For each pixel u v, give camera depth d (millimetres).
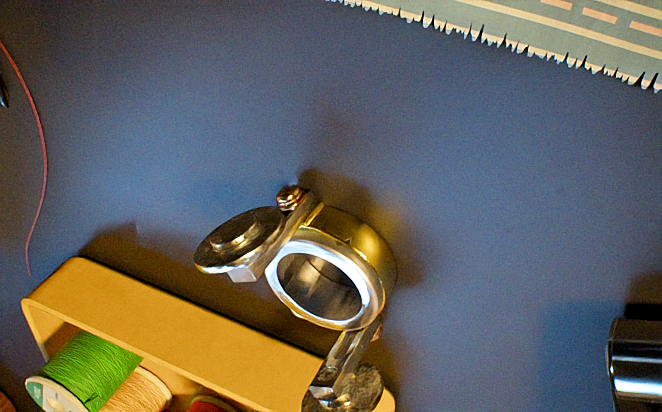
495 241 163
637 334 147
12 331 346
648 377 143
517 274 167
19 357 366
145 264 244
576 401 187
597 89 128
